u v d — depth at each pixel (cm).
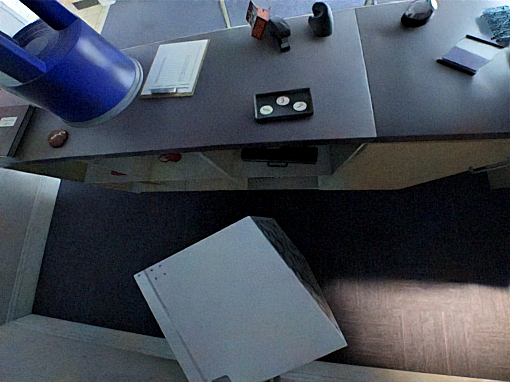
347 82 46.3
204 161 97.1
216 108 51.8
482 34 42.5
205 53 57.0
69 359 105.7
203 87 54.3
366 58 46.8
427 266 108.6
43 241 162.8
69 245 159.0
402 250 113.0
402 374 97.3
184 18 195.2
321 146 87.6
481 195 110.9
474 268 103.9
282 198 133.5
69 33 43.9
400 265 111.5
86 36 44.3
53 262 158.5
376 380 93.8
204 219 140.7
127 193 158.6
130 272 142.8
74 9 244.0
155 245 143.7
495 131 37.7
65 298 148.8
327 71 48.0
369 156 54.4
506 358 92.5
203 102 53.1
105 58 49.0
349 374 98.1
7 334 125.3
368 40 47.8
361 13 50.1
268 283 44.0
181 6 201.0
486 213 108.4
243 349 41.8
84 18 233.6
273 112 47.9
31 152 62.8
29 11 269.2
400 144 45.1
